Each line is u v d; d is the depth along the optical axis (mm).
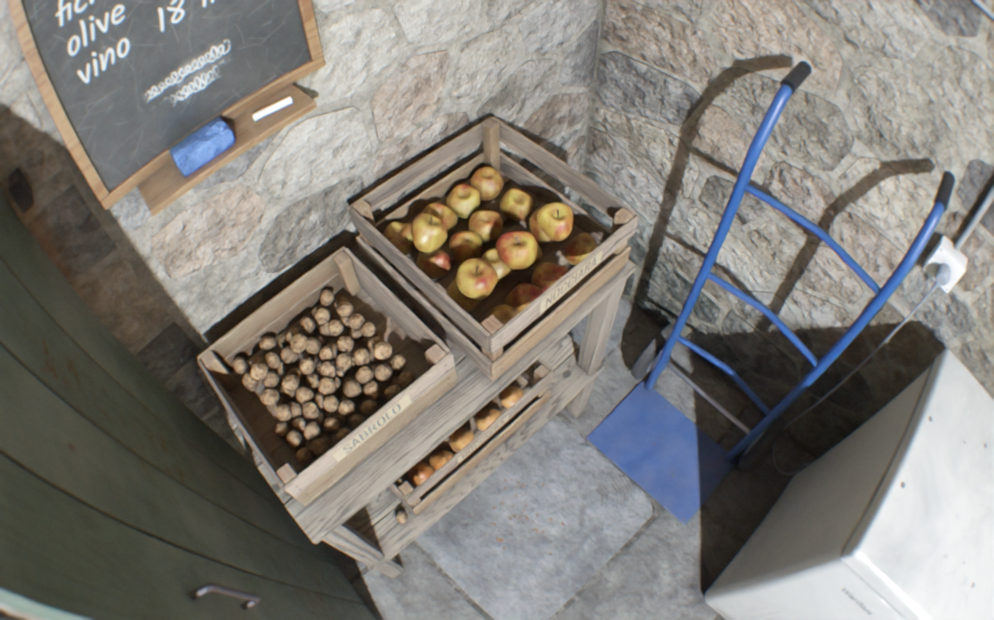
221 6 603
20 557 220
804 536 980
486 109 1182
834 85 885
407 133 1069
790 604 948
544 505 1569
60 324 543
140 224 737
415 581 1446
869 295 1108
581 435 1686
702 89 1169
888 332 1104
